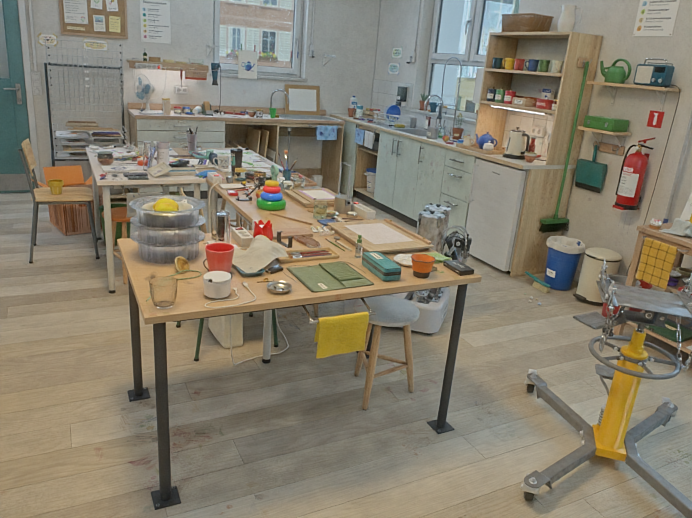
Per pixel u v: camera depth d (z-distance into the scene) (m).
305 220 2.862
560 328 3.638
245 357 2.976
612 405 2.277
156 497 1.987
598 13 4.151
